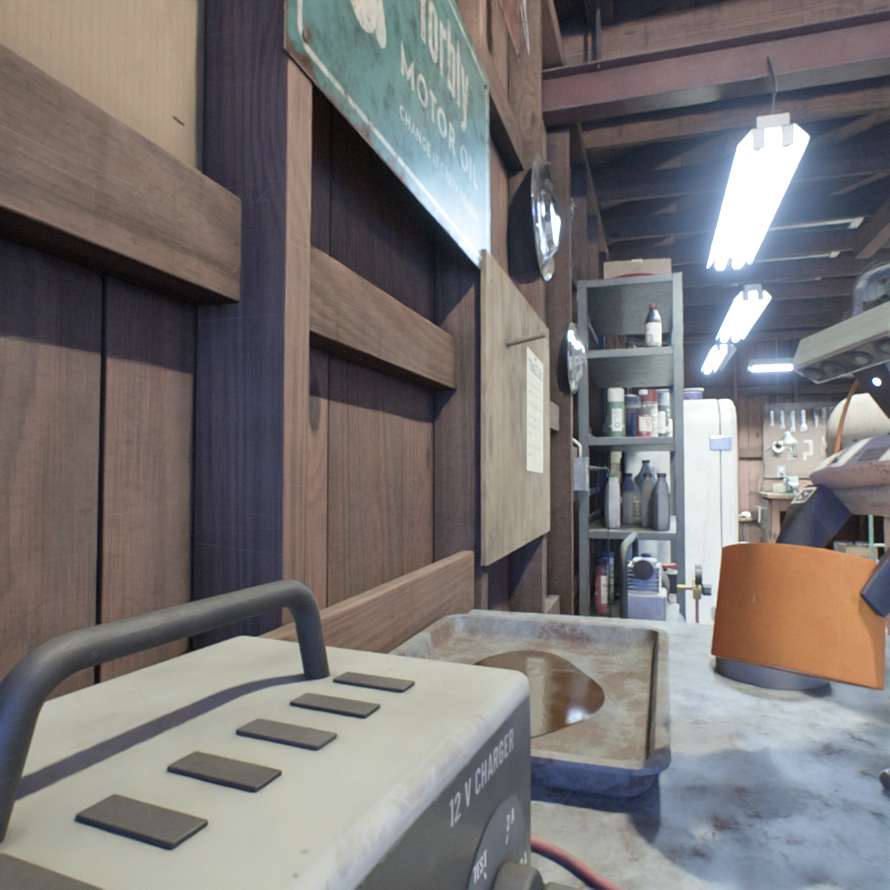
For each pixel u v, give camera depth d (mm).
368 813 145
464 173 1006
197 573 535
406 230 1017
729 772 445
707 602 3298
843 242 4224
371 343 778
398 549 970
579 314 2477
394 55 735
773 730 516
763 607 343
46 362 412
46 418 412
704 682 634
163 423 510
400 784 159
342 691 225
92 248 400
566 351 2288
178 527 525
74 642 149
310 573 722
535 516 1516
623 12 2268
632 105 2143
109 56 450
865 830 373
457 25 978
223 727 193
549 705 560
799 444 6632
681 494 2348
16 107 345
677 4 2447
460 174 984
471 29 1130
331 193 778
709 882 326
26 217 352
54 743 182
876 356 382
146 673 245
